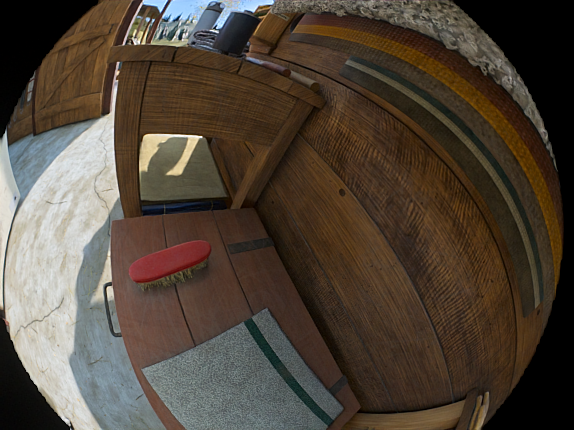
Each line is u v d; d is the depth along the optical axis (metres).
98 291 0.494
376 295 0.397
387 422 0.240
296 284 0.636
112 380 0.302
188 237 0.455
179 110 0.306
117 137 0.260
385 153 0.343
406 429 0.162
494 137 0.051
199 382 0.247
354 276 0.449
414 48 0.077
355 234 0.438
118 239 0.341
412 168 0.300
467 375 0.135
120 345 0.428
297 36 0.199
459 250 0.231
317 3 0.082
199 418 0.187
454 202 0.234
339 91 0.395
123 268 0.314
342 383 0.366
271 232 0.719
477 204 0.191
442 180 0.249
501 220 0.118
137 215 0.477
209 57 0.221
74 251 0.492
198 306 0.362
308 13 0.158
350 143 0.410
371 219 0.399
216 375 0.273
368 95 0.335
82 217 0.597
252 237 0.563
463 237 0.223
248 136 0.463
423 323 0.289
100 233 0.634
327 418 0.269
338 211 0.472
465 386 0.121
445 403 0.146
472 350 0.156
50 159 0.511
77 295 0.409
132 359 0.211
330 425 0.261
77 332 0.318
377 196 0.379
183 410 0.186
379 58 0.117
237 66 0.263
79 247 0.521
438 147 0.241
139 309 0.286
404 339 0.324
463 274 0.220
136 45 0.117
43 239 0.358
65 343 0.236
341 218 0.467
